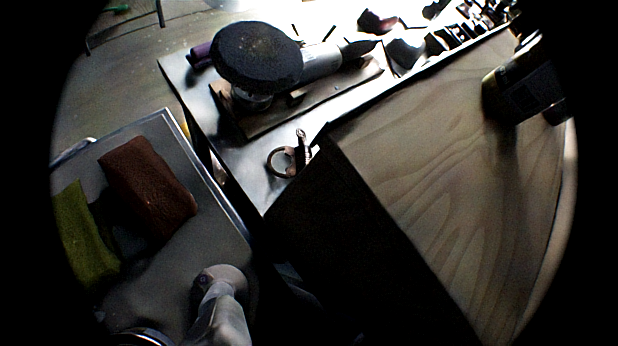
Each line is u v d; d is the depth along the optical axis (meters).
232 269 0.304
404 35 0.677
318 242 0.254
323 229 0.223
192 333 0.115
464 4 1.107
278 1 1.948
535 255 0.172
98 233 0.248
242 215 1.057
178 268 0.293
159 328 0.260
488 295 0.140
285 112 0.478
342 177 0.151
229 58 0.320
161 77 1.352
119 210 0.290
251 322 0.299
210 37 1.575
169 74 0.433
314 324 0.328
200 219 0.323
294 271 0.633
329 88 0.542
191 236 0.312
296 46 0.371
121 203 0.293
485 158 0.187
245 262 0.324
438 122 0.180
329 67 0.487
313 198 0.203
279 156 0.453
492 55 0.276
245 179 0.415
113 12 1.217
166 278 0.283
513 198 0.184
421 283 0.144
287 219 0.301
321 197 0.190
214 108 0.441
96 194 0.285
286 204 0.271
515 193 0.188
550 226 0.196
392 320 0.212
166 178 0.288
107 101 1.191
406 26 0.782
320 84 0.537
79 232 0.231
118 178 0.264
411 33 0.695
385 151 0.150
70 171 0.279
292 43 0.370
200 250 0.310
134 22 1.412
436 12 0.889
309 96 0.513
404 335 0.210
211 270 0.295
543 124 0.268
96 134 1.116
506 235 0.165
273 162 0.444
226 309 0.116
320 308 0.484
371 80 0.620
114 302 0.250
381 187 0.139
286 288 0.334
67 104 1.093
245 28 0.346
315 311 0.486
